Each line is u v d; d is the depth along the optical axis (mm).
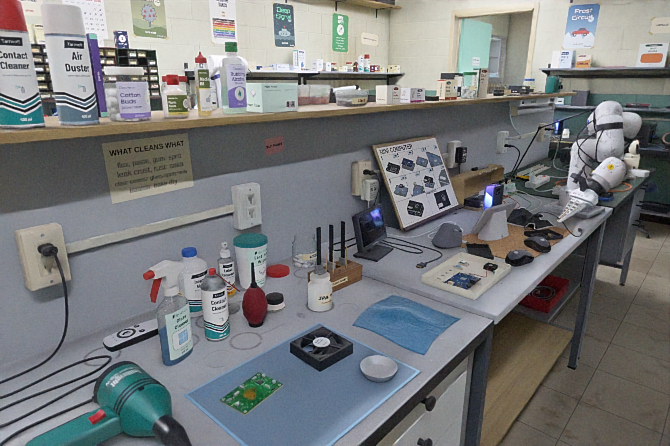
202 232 1176
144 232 1042
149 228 1049
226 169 1193
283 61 4668
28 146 848
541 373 1872
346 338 975
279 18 4520
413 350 933
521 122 2738
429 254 1449
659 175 4347
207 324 955
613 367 2211
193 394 800
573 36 4556
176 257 1132
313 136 1415
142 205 1039
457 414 1077
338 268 1226
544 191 2246
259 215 1263
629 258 3022
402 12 5717
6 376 851
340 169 1545
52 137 764
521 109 2485
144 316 1067
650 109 4111
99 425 662
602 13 4357
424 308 1104
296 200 1414
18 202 854
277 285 1229
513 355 1993
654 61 4053
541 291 2635
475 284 1231
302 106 1409
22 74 743
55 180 894
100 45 3223
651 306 2808
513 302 1151
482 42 5849
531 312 2403
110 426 669
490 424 1594
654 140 4312
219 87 2951
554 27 4650
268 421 738
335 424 732
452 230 1505
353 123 1549
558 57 4550
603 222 2053
